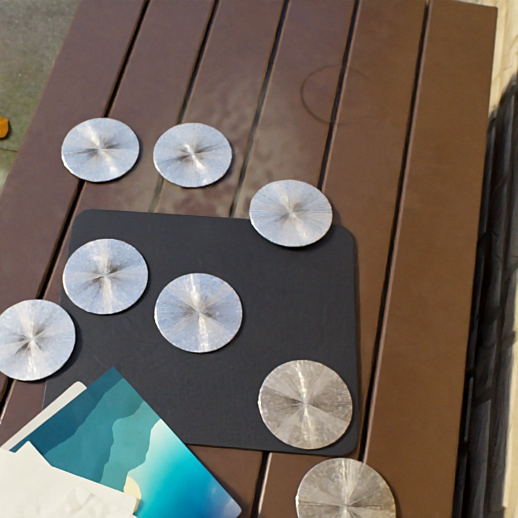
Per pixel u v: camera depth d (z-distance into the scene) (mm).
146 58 898
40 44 1708
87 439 695
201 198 810
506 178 937
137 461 686
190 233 788
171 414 704
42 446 692
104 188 820
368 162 824
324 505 663
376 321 743
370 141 836
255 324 741
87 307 750
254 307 749
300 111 857
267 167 825
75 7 1754
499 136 1004
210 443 691
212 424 699
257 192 805
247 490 676
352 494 667
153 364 726
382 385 714
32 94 1646
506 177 938
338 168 822
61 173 830
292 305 749
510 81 1009
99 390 715
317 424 692
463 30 902
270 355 726
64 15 1744
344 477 673
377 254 775
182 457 687
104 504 667
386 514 658
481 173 814
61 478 676
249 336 736
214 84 878
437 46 892
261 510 668
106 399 711
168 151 832
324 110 856
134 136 842
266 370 720
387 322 742
